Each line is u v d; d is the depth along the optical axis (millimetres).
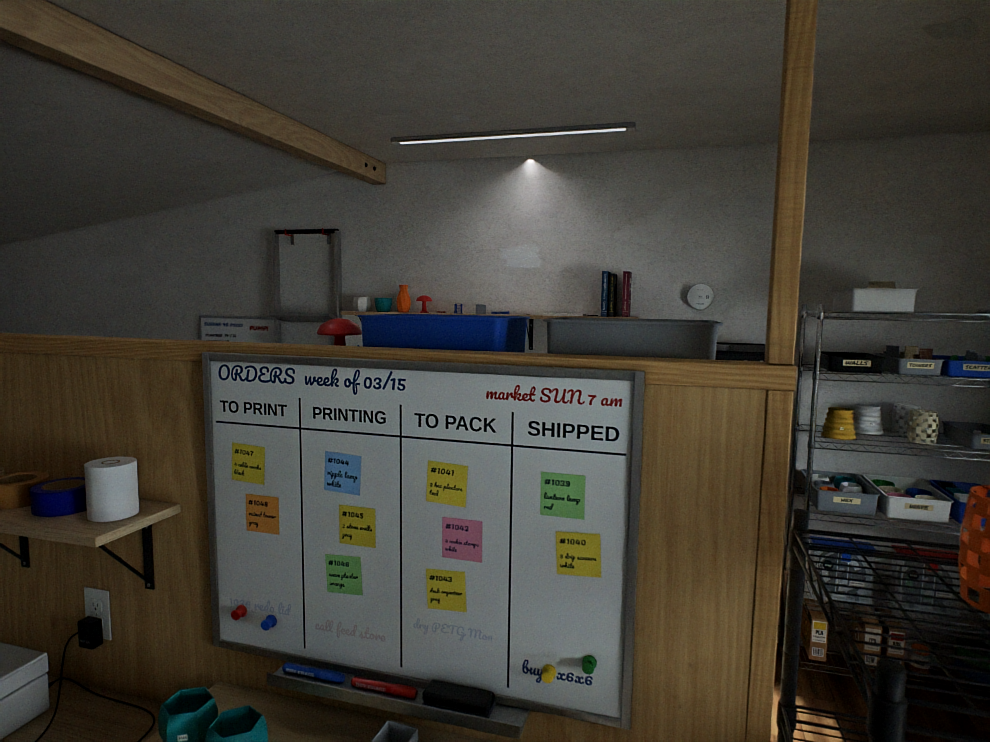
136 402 1309
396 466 1138
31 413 1396
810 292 3111
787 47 915
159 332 4270
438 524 1126
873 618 2790
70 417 1365
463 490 1105
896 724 585
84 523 1181
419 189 3637
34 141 2720
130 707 1353
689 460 1002
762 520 978
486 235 3551
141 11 1771
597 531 1044
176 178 3510
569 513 1054
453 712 1080
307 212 3858
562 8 1717
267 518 1229
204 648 1324
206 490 1280
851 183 3013
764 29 1830
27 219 3984
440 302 3670
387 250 3732
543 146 3243
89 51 1834
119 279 4321
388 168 3677
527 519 1077
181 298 4190
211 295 4119
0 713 1240
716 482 994
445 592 1135
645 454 1021
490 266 3563
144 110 2539
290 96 2498
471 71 2198
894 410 2965
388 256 3734
